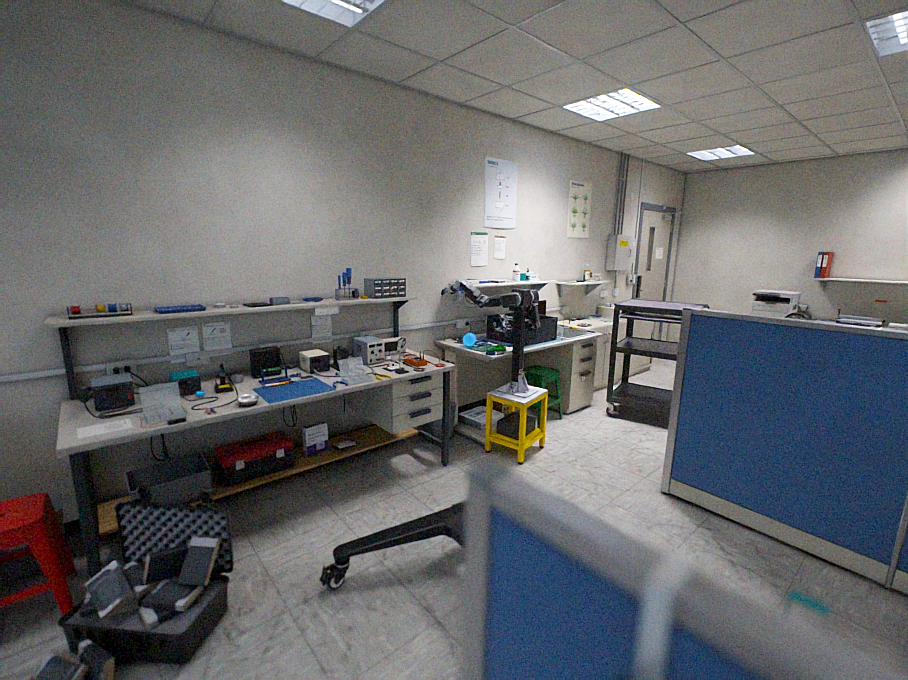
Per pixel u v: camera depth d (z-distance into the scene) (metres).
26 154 1.931
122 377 2.108
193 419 1.933
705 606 0.395
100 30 2.022
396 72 2.851
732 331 2.346
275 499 2.610
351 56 2.624
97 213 2.119
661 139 4.423
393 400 2.655
